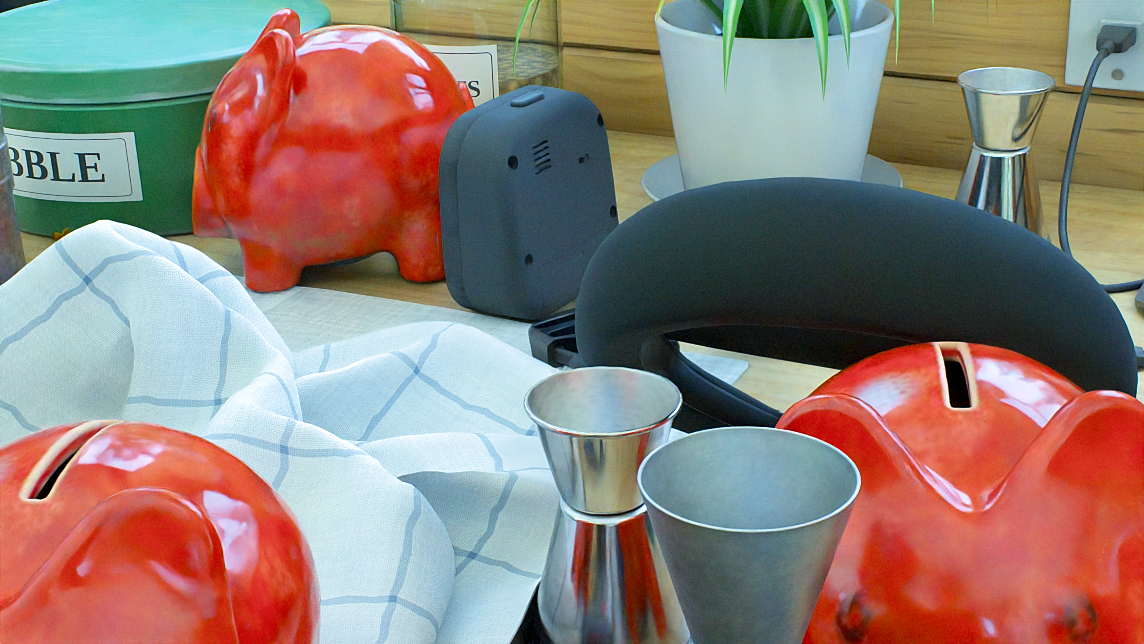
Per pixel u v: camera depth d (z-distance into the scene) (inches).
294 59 27.16
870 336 19.61
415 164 27.89
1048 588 13.69
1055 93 32.87
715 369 25.46
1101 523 14.02
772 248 16.83
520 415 23.20
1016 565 13.71
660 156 35.48
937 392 14.98
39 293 21.95
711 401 22.04
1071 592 13.67
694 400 21.79
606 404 18.64
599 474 17.48
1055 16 32.24
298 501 19.67
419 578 18.41
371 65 27.70
